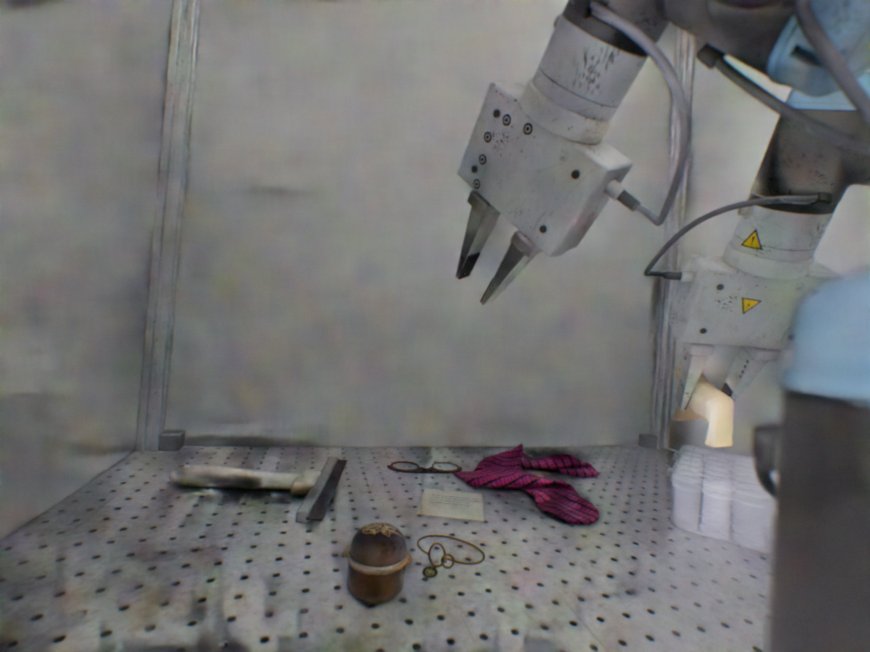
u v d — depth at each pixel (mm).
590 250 887
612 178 288
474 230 388
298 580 344
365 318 753
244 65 690
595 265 891
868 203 608
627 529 490
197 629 281
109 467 551
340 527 443
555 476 670
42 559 346
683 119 219
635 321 923
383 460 687
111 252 512
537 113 279
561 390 871
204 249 677
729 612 345
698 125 906
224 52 681
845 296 61
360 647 276
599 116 273
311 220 724
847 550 56
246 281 696
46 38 373
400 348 772
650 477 699
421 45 776
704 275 380
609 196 294
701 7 197
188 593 317
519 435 844
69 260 430
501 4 822
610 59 246
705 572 405
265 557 374
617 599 351
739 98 817
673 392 917
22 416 380
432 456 731
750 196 364
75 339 451
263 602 313
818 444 62
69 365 444
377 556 321
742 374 439
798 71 177
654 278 937
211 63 676
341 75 735
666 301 919
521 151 313
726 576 401
